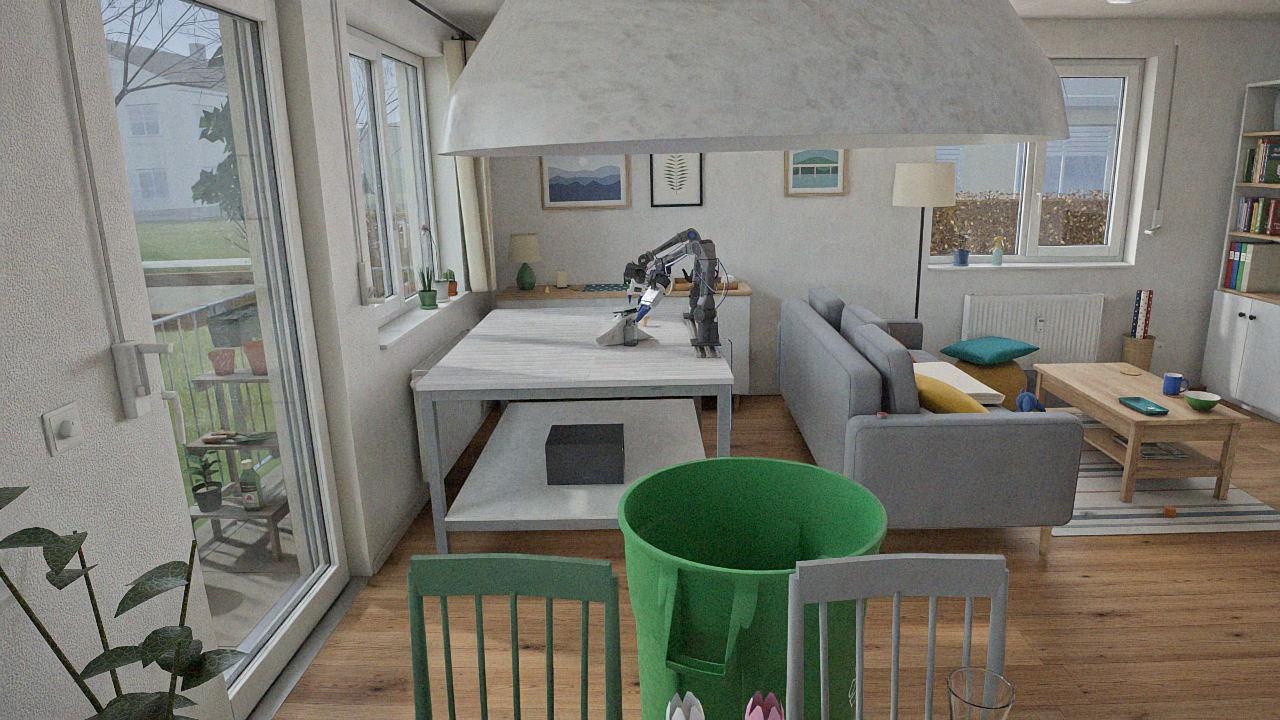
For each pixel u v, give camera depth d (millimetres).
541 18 335
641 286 3861
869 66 286
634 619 2671
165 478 1758
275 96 2428
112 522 1577
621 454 3217
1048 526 2927
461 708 2239
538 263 5080
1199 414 3330
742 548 2115
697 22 295
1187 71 4581
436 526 2979
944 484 2873
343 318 2784
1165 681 2227
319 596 2689
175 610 1778
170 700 1334
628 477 3319
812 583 1318
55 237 1432
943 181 4463
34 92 1376
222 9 2169
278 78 2445
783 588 1491
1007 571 1313
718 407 2837
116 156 1602
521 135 324
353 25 3183
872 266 4988
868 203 4885
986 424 2819
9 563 1309
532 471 3414
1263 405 4410
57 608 1416
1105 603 2648
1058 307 4881
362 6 2971
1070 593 2722
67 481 1454
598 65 303
